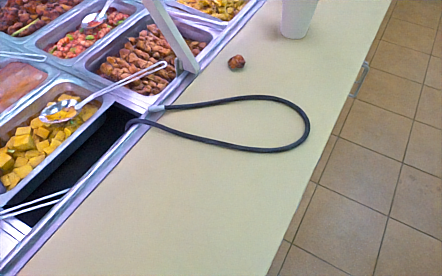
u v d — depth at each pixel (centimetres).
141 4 97.9
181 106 59.7
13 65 81.9
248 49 71.6
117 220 46.9
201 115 59.5
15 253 43.7
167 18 60.3
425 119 168.6
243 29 76.3
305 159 53.7
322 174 147.6
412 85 184.5
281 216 47.5
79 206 48.2
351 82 65.4
